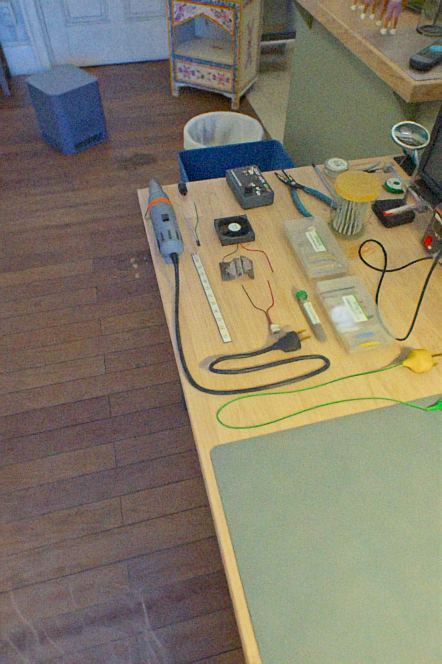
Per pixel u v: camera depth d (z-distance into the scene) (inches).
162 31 120.02
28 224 80.50
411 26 43.22
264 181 34.06
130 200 85.23
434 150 33.17
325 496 20.40
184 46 107.13
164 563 46.59
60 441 54.84
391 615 17.57
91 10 112.94
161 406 57.97
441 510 20.07
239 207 33.81
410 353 24.57
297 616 17.51
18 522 48.95
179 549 47.43
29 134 99.95
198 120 68.00
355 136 52.70
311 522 19.70
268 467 21.22
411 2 46.60
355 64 49.93
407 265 29.13
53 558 46.77
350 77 51.40
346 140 54.86
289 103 69.47
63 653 41.79
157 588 45.17
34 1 108.53
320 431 22.40
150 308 68.38
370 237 31.80
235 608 17.82
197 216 32.98
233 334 26.26
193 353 25.38
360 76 49.42
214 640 42.53
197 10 95.91
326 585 18.19
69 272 73.03
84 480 51.89
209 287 28.44
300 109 66.00
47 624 43.19
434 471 21.18
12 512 49.60
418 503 20.25
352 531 19.48
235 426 22.61
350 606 17.74
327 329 26.56
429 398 23.63
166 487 51.48
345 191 28.85
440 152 32.62
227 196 34.65
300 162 69.55
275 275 29.33
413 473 21.11
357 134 52.19
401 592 18.06
